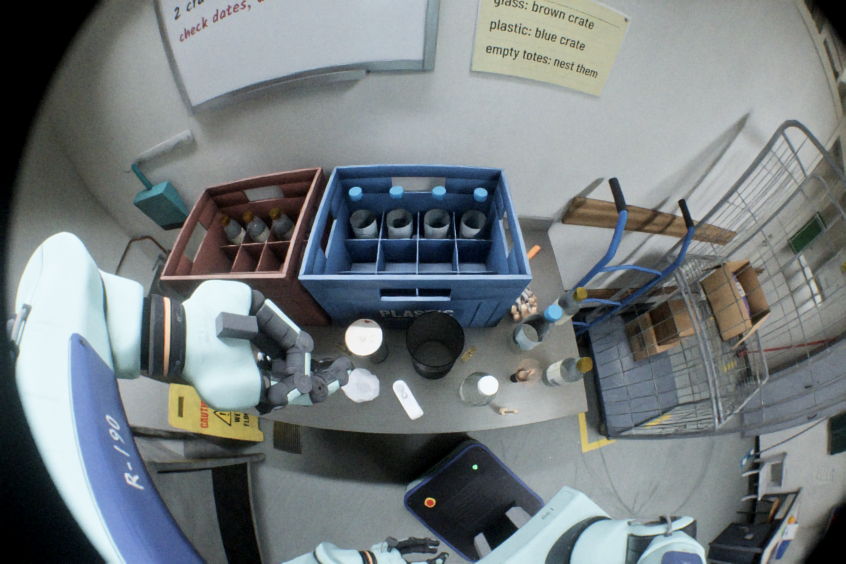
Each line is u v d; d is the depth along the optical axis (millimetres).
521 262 462
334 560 257
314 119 461
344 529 875
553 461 1197
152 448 385
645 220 805
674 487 1028
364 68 370
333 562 250
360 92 428
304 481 986
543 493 1093
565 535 289
